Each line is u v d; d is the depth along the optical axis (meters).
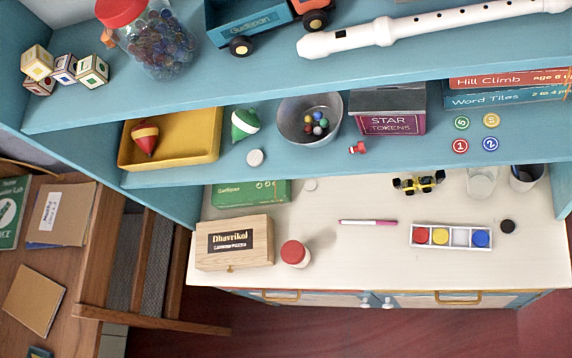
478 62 0.418
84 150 0.768
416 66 0.441
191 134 0.832
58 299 1.098
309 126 0.730
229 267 1.010
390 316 1.509
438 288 0.883
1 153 1.314
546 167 0.893
